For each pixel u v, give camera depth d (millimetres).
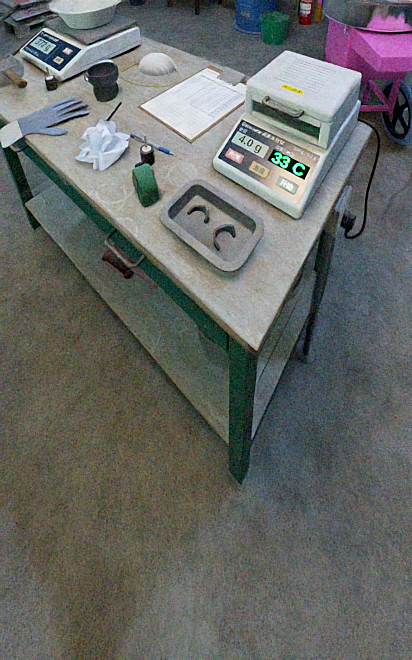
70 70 1093
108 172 753
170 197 689
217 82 1068
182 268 562
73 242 1243
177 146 821
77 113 926
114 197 693
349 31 1669
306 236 607
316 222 631
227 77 1085
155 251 589
